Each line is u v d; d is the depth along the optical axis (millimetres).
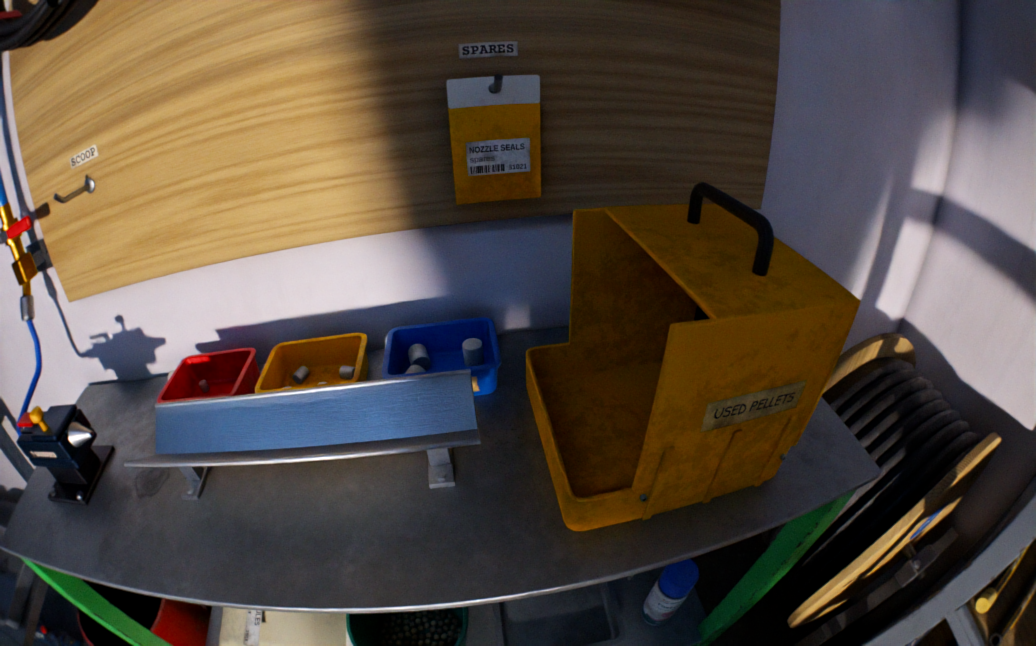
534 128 398
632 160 463
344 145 406
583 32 374
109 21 243
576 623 724
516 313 581
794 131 477
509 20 359
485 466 402
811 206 550
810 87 440
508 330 594
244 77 339
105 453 382
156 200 384
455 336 534
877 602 457
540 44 377
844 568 431
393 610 287
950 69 403
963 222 523
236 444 365
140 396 487
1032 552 213
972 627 194
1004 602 192
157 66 300
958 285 565
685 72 407
